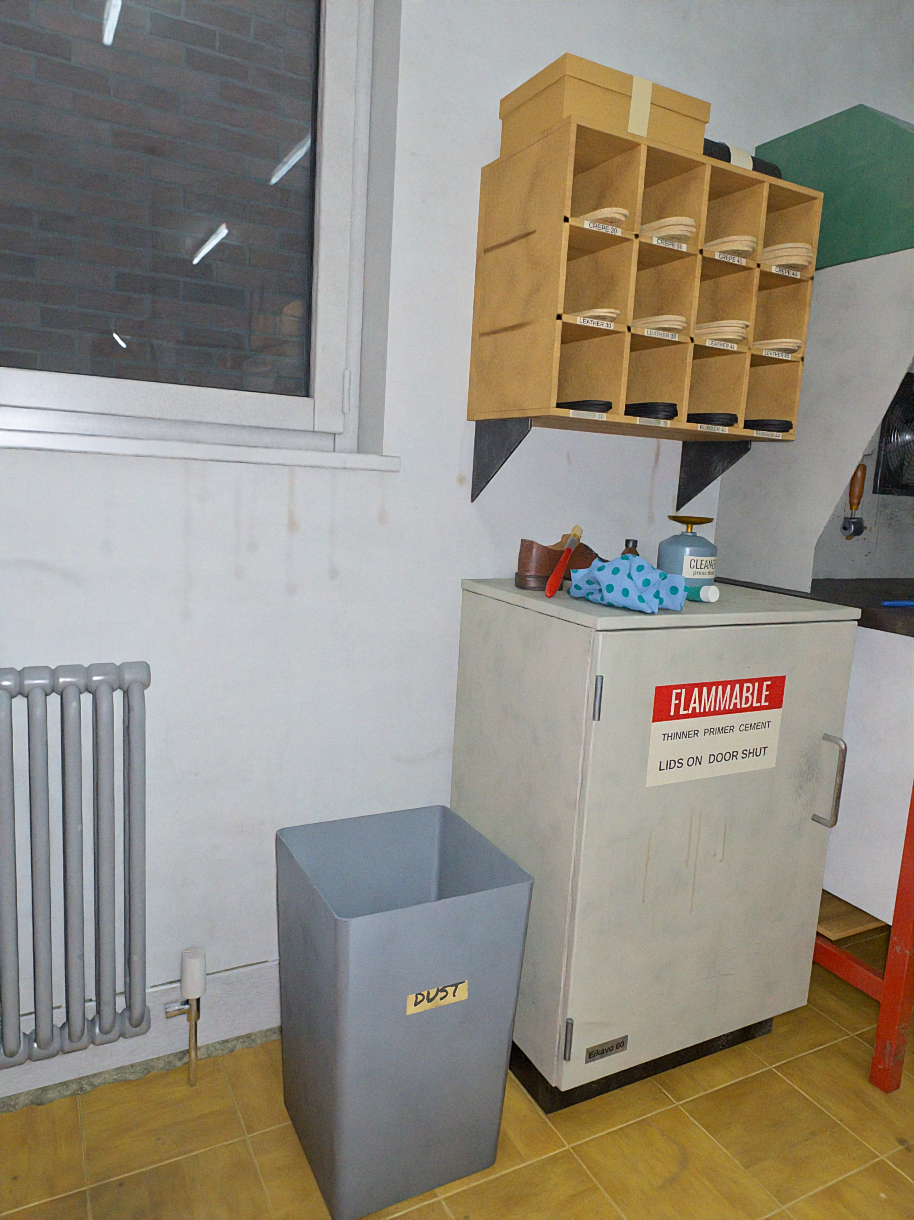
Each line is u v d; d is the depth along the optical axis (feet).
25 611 4.358
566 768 4.456
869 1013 5.970
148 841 4.855
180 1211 4.071
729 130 5.964
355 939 3.739
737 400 5.201
